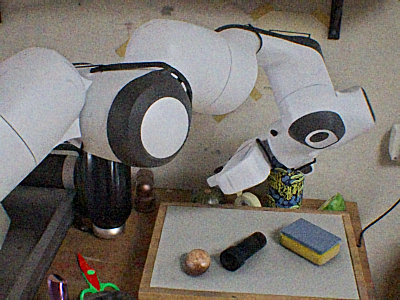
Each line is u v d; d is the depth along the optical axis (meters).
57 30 1.346
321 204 1.432
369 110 1.055
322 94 1.006
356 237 1.320
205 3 1.285
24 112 0.642
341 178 1.429
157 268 1.118
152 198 1.385
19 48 1.374
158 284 1.080
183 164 1.458
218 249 1.172
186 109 0.723
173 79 0.728
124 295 1.054
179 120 0.709
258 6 1.275
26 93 0.647
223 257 1.116
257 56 0.994
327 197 1.455
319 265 1.130
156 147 0.699
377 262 1.519
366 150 1.391
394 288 1.548
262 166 1.120
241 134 1.408
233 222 1.251
